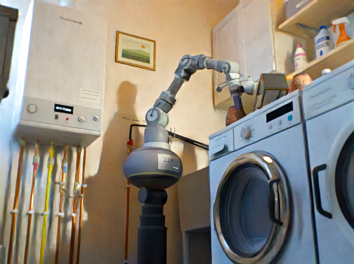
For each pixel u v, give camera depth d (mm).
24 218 2384
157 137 2398
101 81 2483
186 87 3159
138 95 2947
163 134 2418
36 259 2357
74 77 2410
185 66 2448
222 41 3245
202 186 2527
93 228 2552
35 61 2327
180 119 3057
